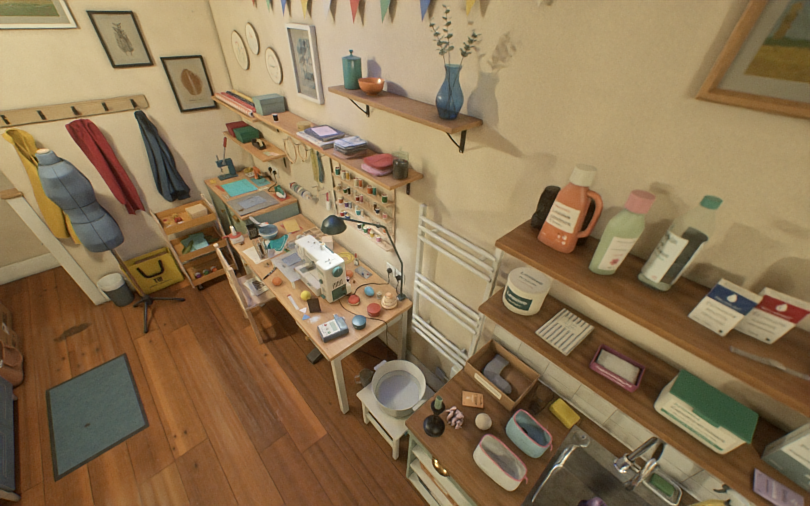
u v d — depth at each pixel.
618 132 0.929
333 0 1.542
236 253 3.530
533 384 1.523
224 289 3.263
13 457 1.949
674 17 0.754
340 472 2.053
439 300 1.802
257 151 2.680
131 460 2.069
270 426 2.256
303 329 2.089
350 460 2.108
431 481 1.744
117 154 2.631
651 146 0.887
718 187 0.823
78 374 2.509
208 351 2.703
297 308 2.087
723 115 0.763
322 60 1.802
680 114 0.817
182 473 2.022
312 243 2.131
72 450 2.096
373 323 2.015
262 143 2.715
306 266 2.295
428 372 2.448
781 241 0.781
